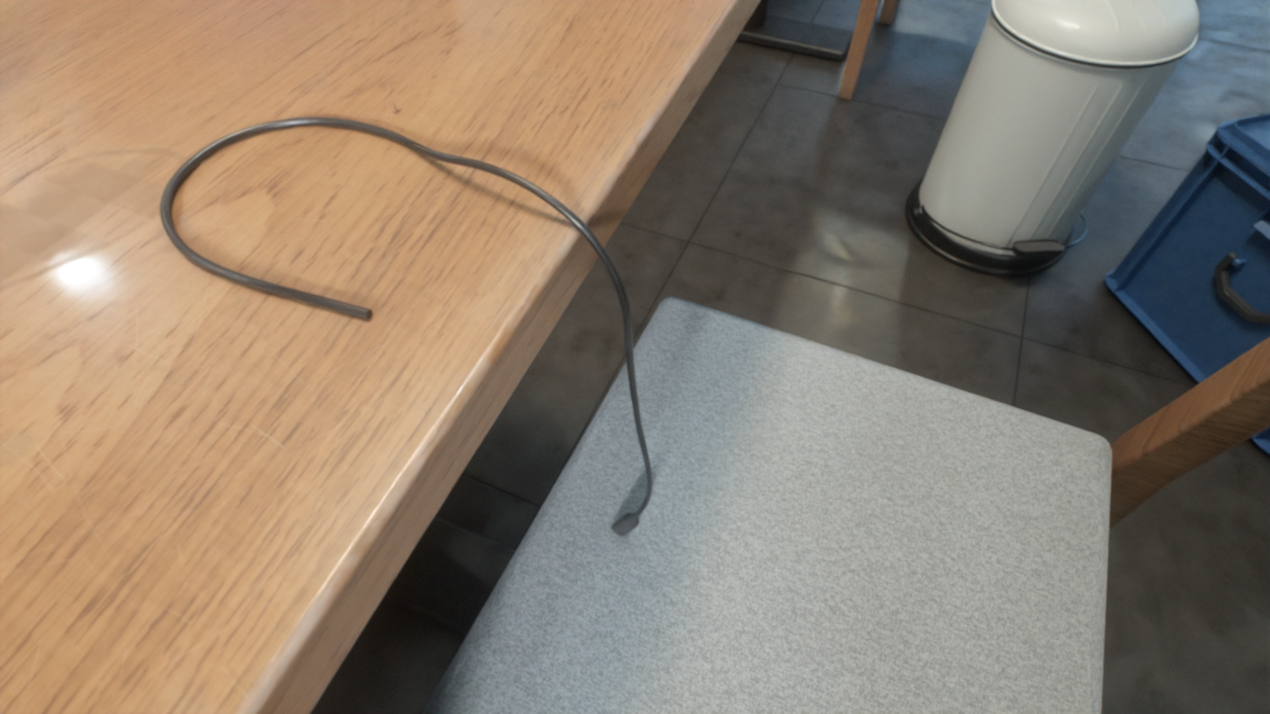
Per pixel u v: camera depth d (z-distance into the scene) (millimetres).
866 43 1503
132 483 194
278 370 218
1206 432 457
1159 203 1366
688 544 471
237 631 169
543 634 436
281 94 317
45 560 181
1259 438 1020
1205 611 883
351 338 225
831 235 1330
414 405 209
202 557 180
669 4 362
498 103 308
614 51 334
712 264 1289
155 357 222
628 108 304
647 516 484
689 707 409
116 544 183
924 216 1299
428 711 412
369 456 198
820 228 1343
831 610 441
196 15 366
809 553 465
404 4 369
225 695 160
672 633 435
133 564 180
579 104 306
